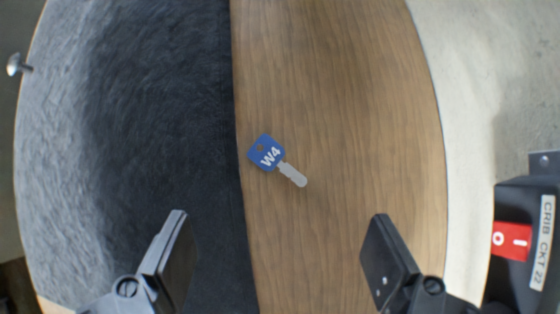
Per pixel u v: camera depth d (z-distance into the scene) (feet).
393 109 0.619
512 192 0.271
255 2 0.631
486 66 0.395
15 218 2.131
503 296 0.249
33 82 0.590
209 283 0.570
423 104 0.622
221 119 0.595
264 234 0.595
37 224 0.560
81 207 0.572
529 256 0.210
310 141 0.610
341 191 0.604
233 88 0.607
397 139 0.615
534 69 0.248
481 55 0.402
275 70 0.618
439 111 0.640
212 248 0.576
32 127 0.580
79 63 0.598
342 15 0.633
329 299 0.587
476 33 0.394
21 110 0.583
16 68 0.473
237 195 0.585
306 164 0.606
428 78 0.628
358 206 0.603
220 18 0.611
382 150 0.612
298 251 0.594
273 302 0.584
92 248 0.565
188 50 0.604
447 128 0.610
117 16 0.609
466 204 0.535
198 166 0.587
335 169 0.607
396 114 0.618
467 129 0.516
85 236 0.566
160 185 0.582
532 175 0.286
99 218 0.572
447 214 0.629
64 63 0.597
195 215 0.580
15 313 3.030
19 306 3.073
